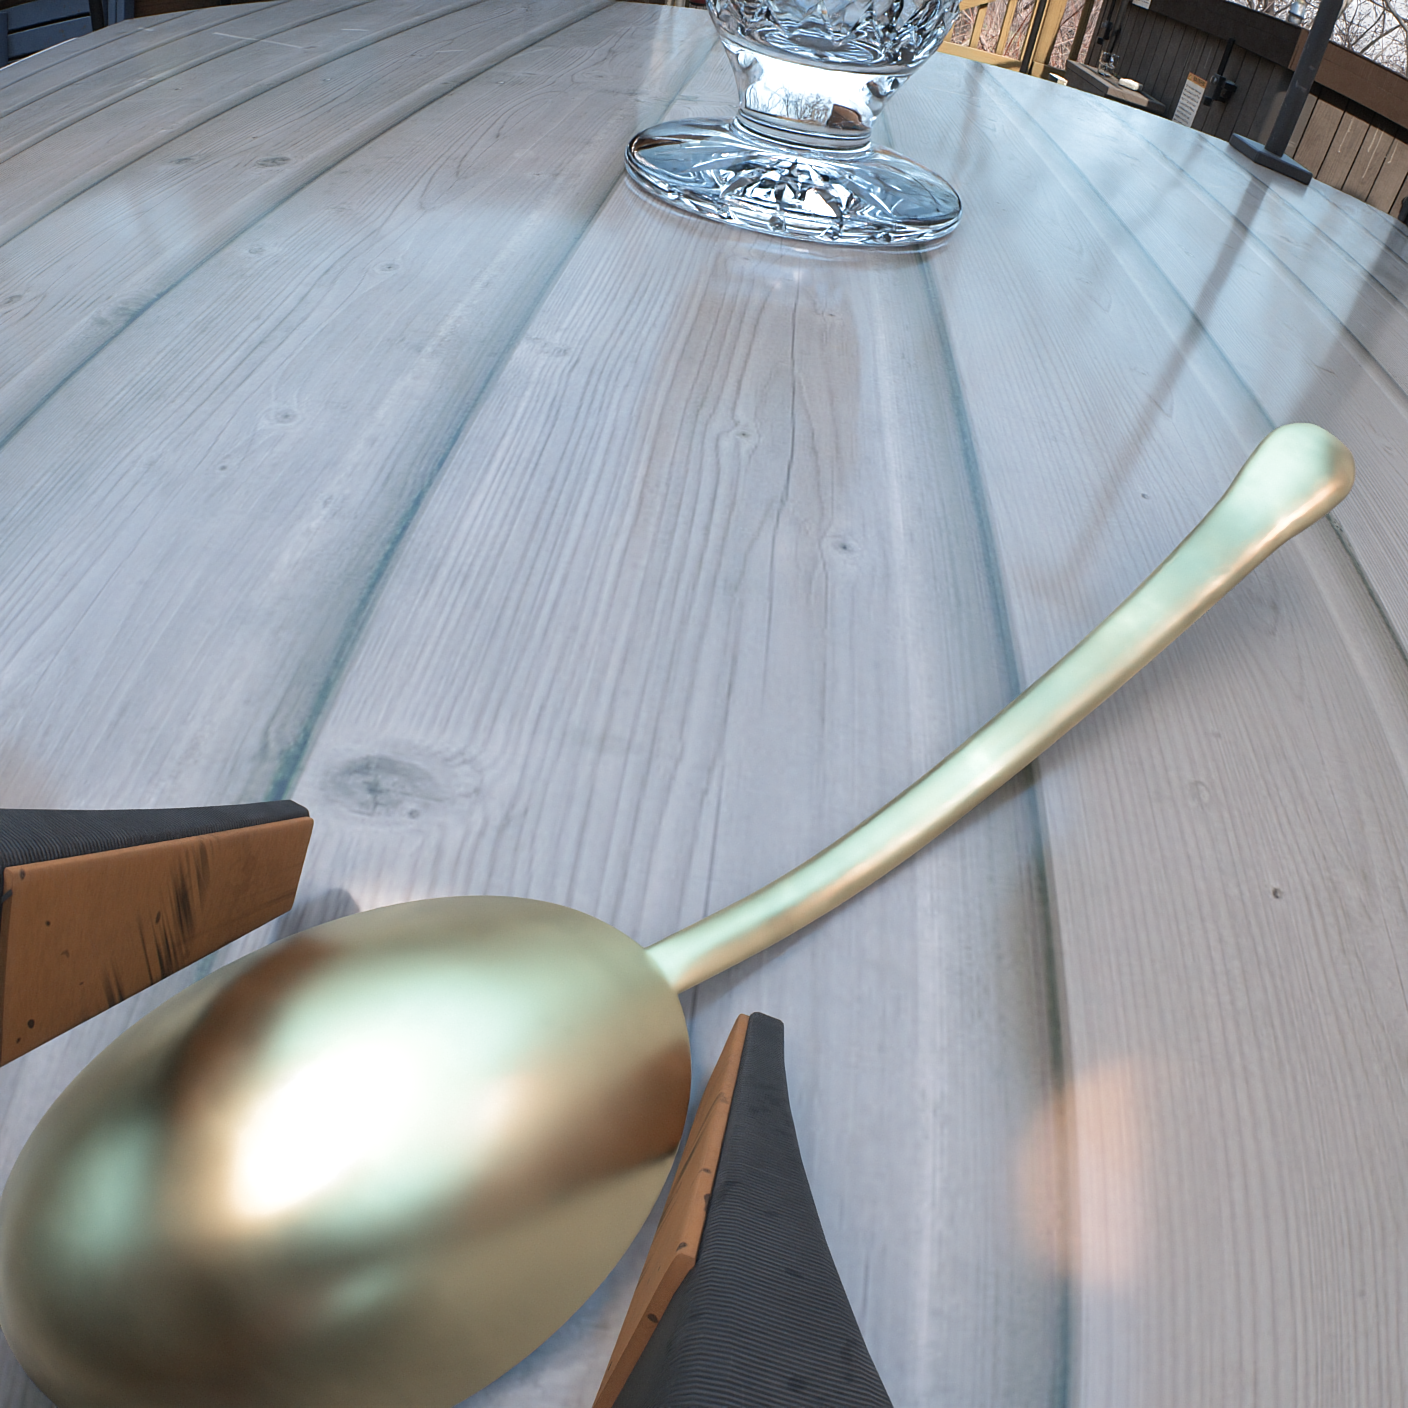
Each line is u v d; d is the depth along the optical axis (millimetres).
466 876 99
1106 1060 92
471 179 249
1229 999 98
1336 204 528
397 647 121
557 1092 68
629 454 156
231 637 118
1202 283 282
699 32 496
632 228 230
